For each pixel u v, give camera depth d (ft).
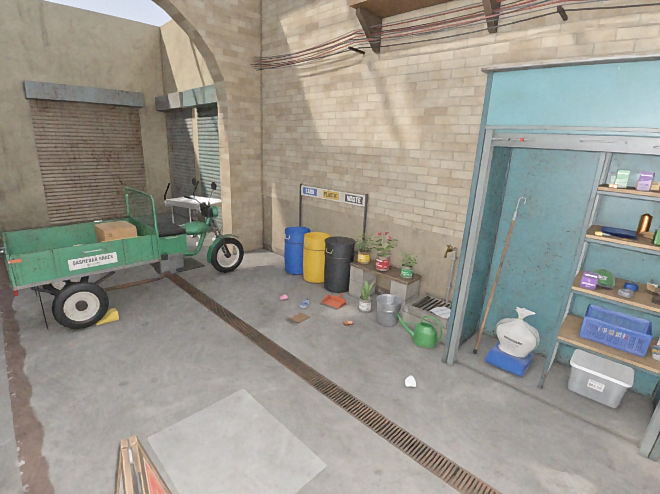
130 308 11.775
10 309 11.177
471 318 10.385
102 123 22.871
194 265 13.820
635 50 7.205
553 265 9.172
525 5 8.198
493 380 8.849
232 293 13.400
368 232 13.740
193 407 7.492
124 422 6.943
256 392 8.078
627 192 6.521
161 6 13.497
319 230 15.777
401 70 11.398
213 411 7.406
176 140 25.065
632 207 7.729
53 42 19.868
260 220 18.797
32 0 18.634
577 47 7.952
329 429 7.094
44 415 6.934
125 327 10.556
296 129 15.623
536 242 9.376
